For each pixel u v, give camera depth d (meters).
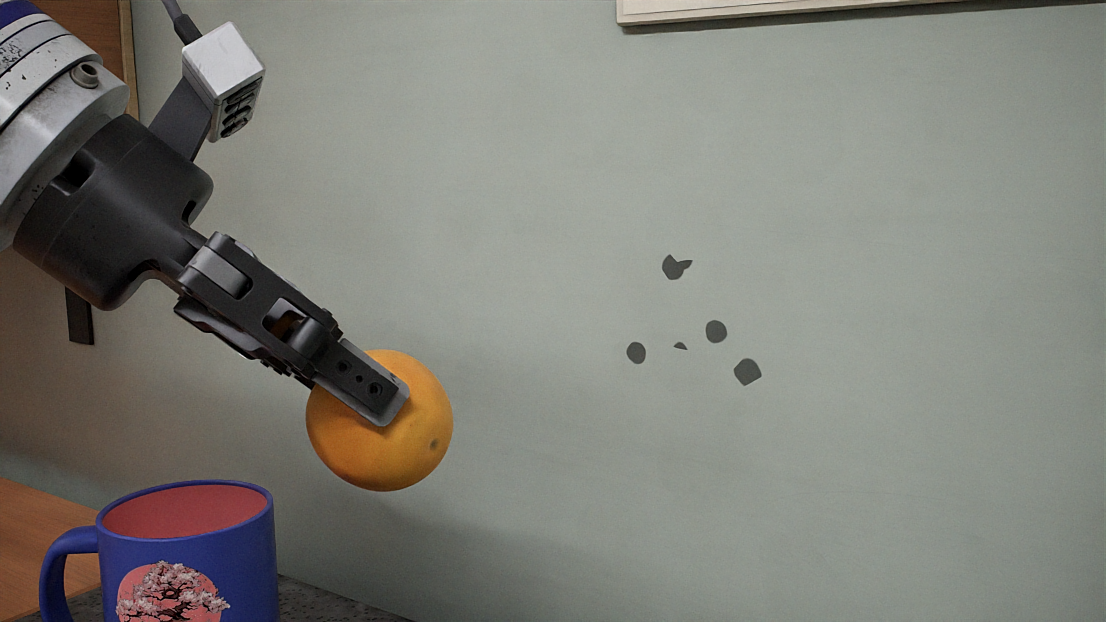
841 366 0.478
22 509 0.827
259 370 0.719
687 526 0.538
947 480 0.458
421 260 0.617
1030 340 0.430
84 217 0.407
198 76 0.418
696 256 0.512
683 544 0.541
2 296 0.905
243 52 0.422
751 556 0.519
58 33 0.417
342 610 0.648
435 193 0.603
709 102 0.496
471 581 0.632
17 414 0.920
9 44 0.394
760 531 0.514
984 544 0.453
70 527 0.789
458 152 0.589
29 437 0.914
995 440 0.443
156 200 0.416
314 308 0.406
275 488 0.728
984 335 0.440
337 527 0.696
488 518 0.617
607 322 0.548
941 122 0.437
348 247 0.651
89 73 0.414
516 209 0.571
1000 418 0.441
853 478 0.482
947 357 0.450
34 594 0.674
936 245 0.446
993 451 0.445
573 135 0.543
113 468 0.843
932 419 0.458
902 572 0.476
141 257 0.414
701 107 0.499
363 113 0.627
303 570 0.723
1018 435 0.438
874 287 0.464
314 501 0.706
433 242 0.610
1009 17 0.416
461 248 0.598
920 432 0.461
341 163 0.644
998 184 0.428
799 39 0.467
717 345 0.513
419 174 0.608
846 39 0.455
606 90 0.528
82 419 0.859
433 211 0.606
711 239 0.506
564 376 0.569
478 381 0.606
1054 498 0.433
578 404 0.567
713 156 0.499
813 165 0.472
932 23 0.433
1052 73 0.410
